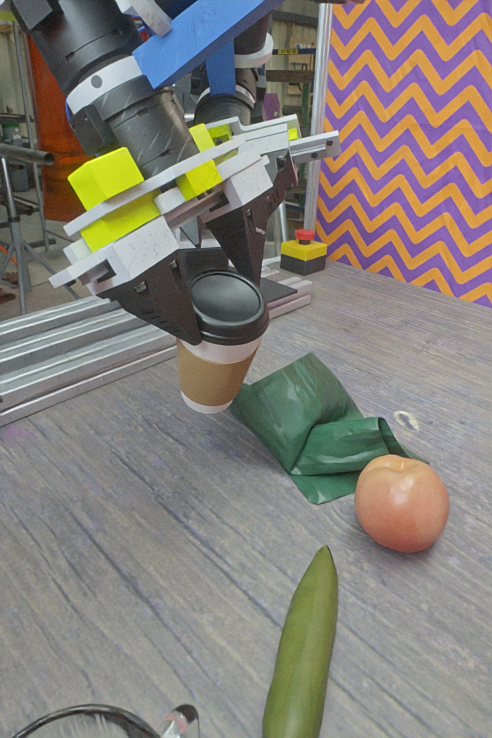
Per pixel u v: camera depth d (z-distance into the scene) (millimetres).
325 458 490
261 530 443
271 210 416
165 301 295
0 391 550
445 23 798
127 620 363
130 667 333
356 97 954
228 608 375
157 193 298
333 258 1124
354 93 954
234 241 363
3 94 5707
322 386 528
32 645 343
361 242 1059
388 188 974
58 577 393
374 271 1060
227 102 445
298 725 268
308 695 283
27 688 317
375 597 386
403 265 1007
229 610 373
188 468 511
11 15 293
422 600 384
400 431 575
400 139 922
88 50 265
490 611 375
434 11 803
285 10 8112
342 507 469
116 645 346
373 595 387
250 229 360
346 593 388
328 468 491
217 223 362
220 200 348
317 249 1024
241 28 262
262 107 459
